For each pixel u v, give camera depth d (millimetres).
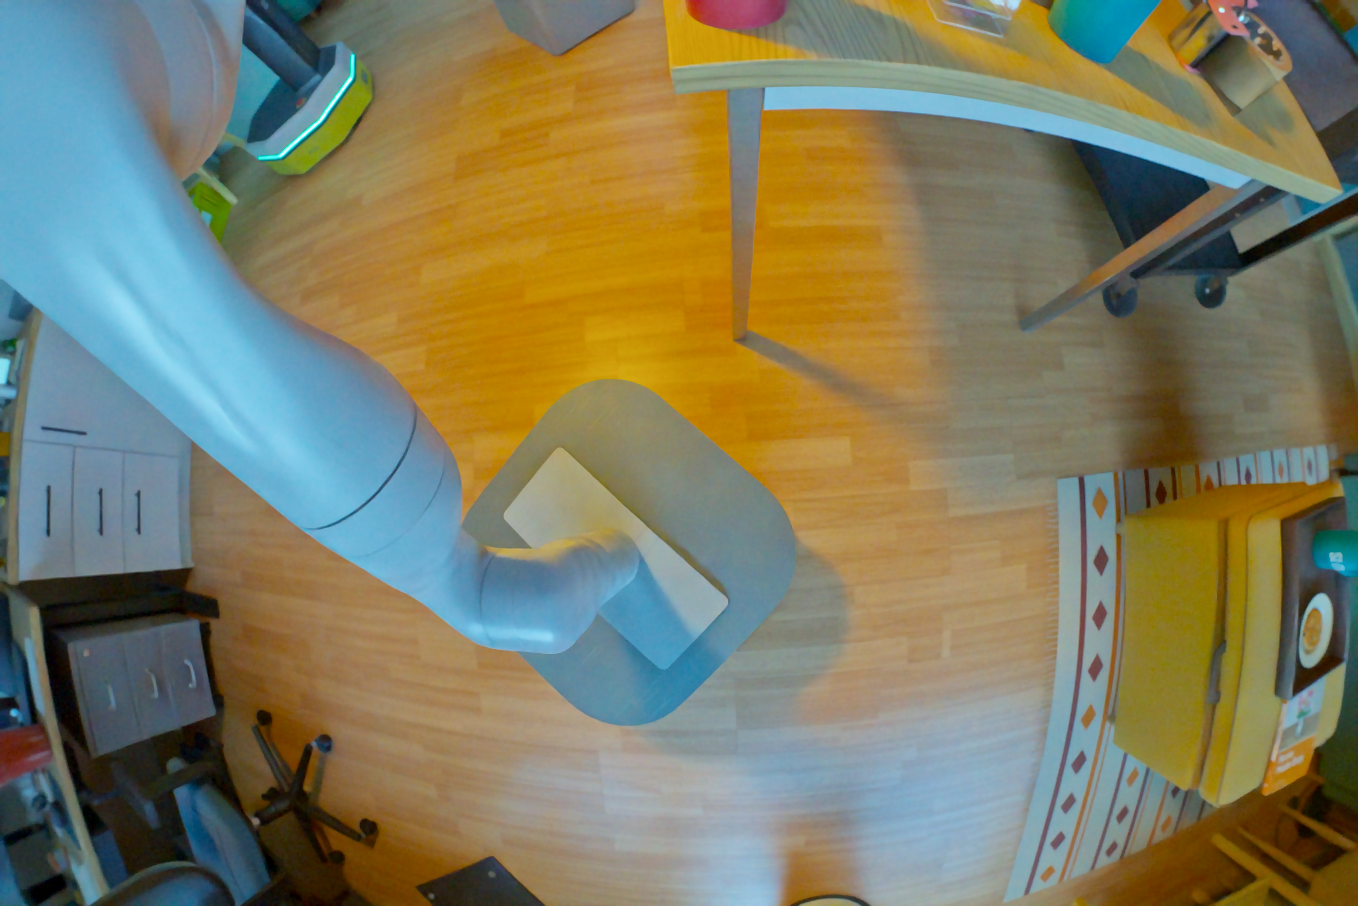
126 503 908
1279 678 331
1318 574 330
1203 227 464
